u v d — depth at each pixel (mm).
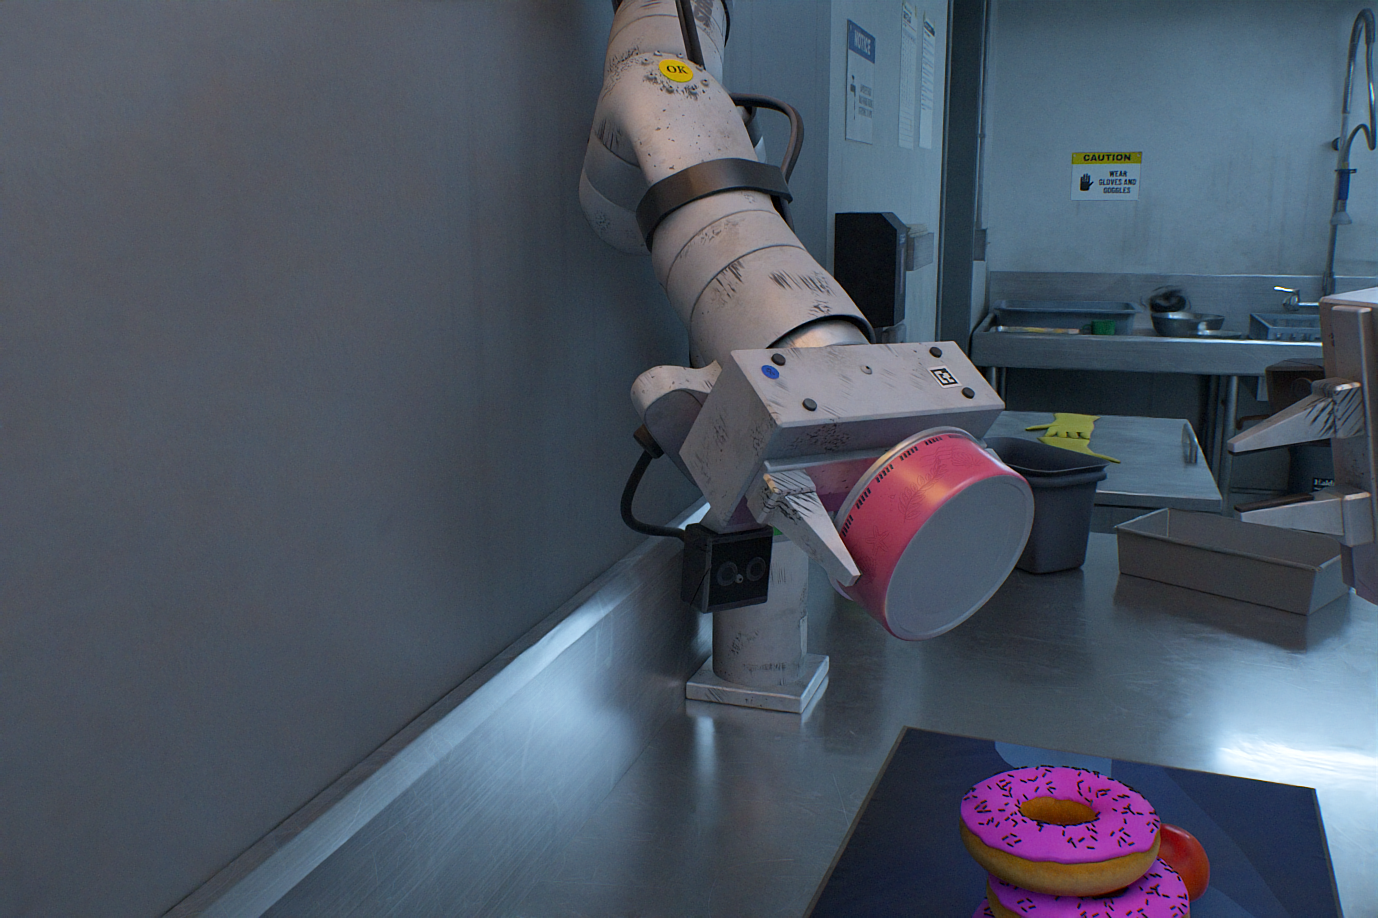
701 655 1231
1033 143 4681
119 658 510
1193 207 4559
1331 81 4345
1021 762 1046
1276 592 1431
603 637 965
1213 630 1366
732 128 628
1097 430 2964
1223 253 4560
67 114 467
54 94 461
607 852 909
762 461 502
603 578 1013
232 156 558
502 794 805
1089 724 1125
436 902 727
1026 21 4603
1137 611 1429
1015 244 4774
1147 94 4529
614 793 998
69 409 476
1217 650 1306
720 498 526
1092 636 1349
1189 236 4583
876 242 1881
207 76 539
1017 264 4787
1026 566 1571
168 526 533
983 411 554
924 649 1312
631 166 633
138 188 504
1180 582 1516
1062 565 1574
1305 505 515
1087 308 4663
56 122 462
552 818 889
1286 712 1150
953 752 1066
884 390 532
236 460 573
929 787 1003
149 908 536
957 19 3963
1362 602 1457
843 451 525
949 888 857
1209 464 4630
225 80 550
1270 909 830
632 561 1060
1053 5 4564
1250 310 4544
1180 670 1252
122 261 498
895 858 896
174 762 545
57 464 472
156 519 525
